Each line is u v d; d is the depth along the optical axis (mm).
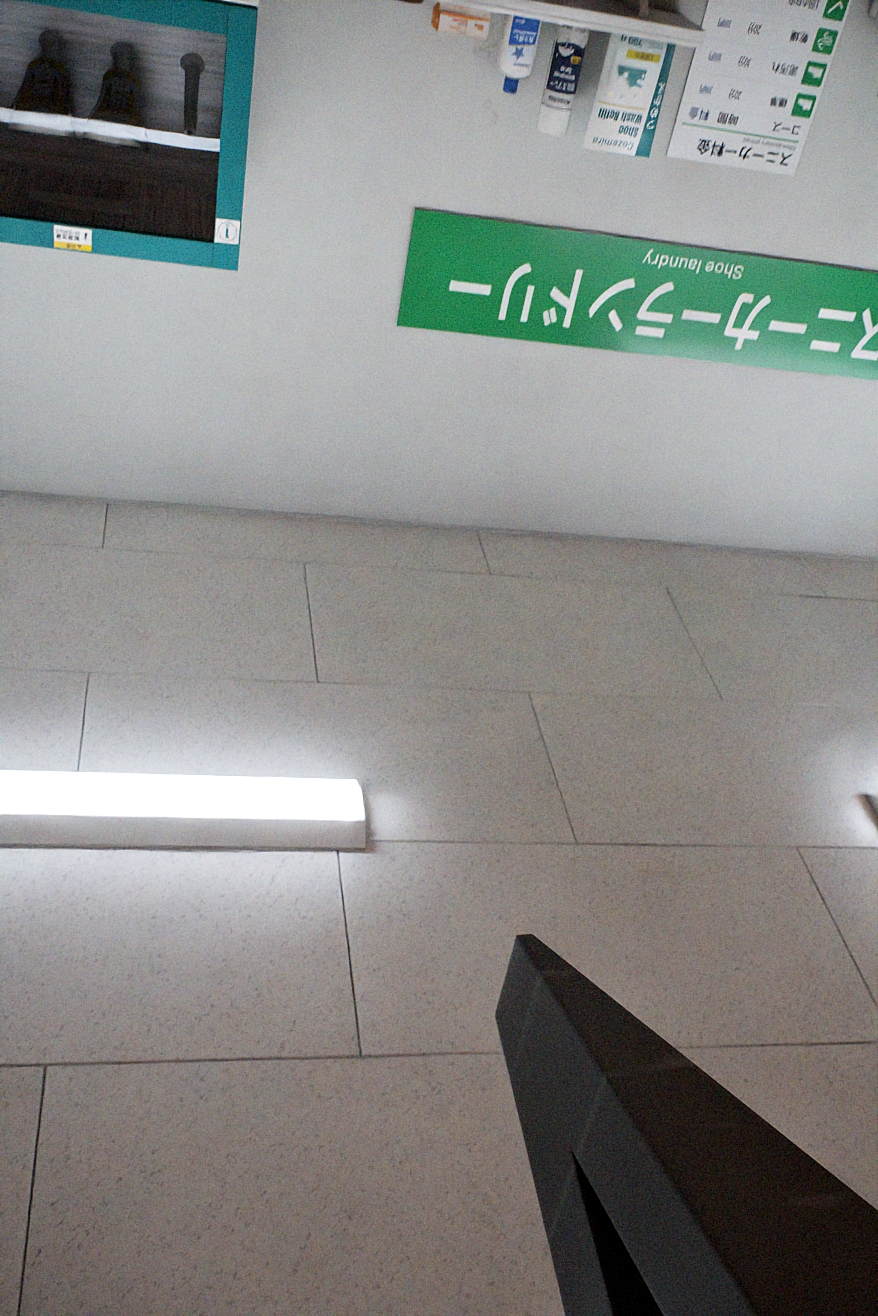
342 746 2440
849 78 2634
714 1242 79
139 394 2822
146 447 2906
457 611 2886
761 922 2271
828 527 3370
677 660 2894
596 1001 102
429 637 2784
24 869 2053
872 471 3277
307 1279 1609
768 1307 75
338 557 2974
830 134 2702
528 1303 1637
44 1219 1607
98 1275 1564
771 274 2875
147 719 2397
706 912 2265
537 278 2792
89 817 2126
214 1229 1638
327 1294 1598
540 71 2528
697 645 2960
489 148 2607
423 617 2841
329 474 3027
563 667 2788
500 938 2125
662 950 2172
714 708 2770
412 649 2736
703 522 3294
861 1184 1873
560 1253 101
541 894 2224
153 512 2980
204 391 2842
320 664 2633
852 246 2873
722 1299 78
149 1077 1795
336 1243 1653
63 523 2872
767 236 2825
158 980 1929
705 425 3109
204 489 2998
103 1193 1648
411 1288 1624
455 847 2278
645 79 2463
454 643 2783
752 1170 85
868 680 2977
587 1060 96
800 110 2656
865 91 2657
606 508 3217
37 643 2516
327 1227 1668
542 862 2288
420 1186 1739
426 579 2969
